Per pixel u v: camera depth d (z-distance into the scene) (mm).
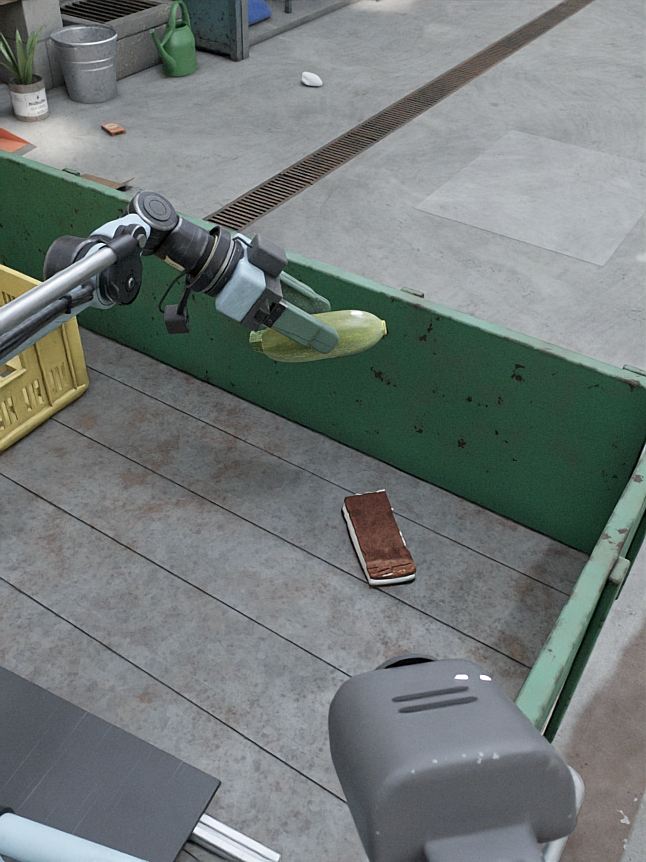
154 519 1065
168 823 749
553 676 601
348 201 2988
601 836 1327
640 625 1635
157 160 3207
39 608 957
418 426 1076
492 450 1028
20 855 399
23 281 1177
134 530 1050
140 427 1198
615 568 679
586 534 1019
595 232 2857
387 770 240
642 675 1551
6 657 907
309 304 907
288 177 3148
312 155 3282
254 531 1054
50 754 795
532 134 3503
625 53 4365
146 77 3898
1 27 3605
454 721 259
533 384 938
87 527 1052
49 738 807
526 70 4119
